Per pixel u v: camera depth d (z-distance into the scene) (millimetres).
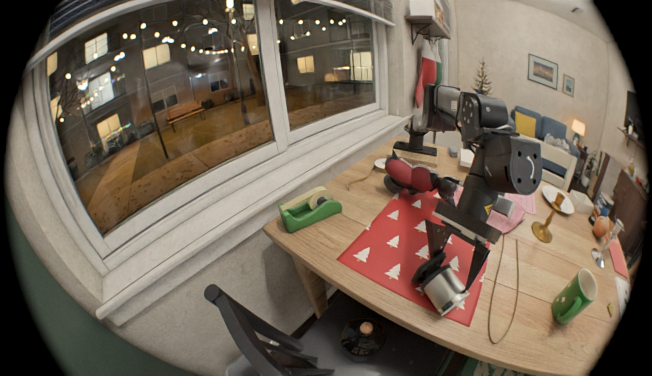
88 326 118
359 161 764
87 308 151
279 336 342
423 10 745
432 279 274
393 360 399
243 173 568
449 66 2329
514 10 1270
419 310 280
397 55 931
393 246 412
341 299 601
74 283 134
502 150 165
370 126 970
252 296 594
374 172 686
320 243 443
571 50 790
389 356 412
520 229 366
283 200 573
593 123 951
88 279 186
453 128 440
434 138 1961
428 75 1103
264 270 607
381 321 515
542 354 103
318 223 499
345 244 434
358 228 472
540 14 921
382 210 517
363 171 698
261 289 620
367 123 1004
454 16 2003
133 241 338
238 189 572
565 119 1467
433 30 965
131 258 330
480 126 215
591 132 1045
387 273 357
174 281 356
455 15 2074
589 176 1277
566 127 1398
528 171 142
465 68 2531
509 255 317
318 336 494
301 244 444
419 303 290
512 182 149
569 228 291
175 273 357
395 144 814
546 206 402
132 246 336
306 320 930
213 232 418
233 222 449
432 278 272
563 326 112
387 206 528
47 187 111
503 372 232
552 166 1550
